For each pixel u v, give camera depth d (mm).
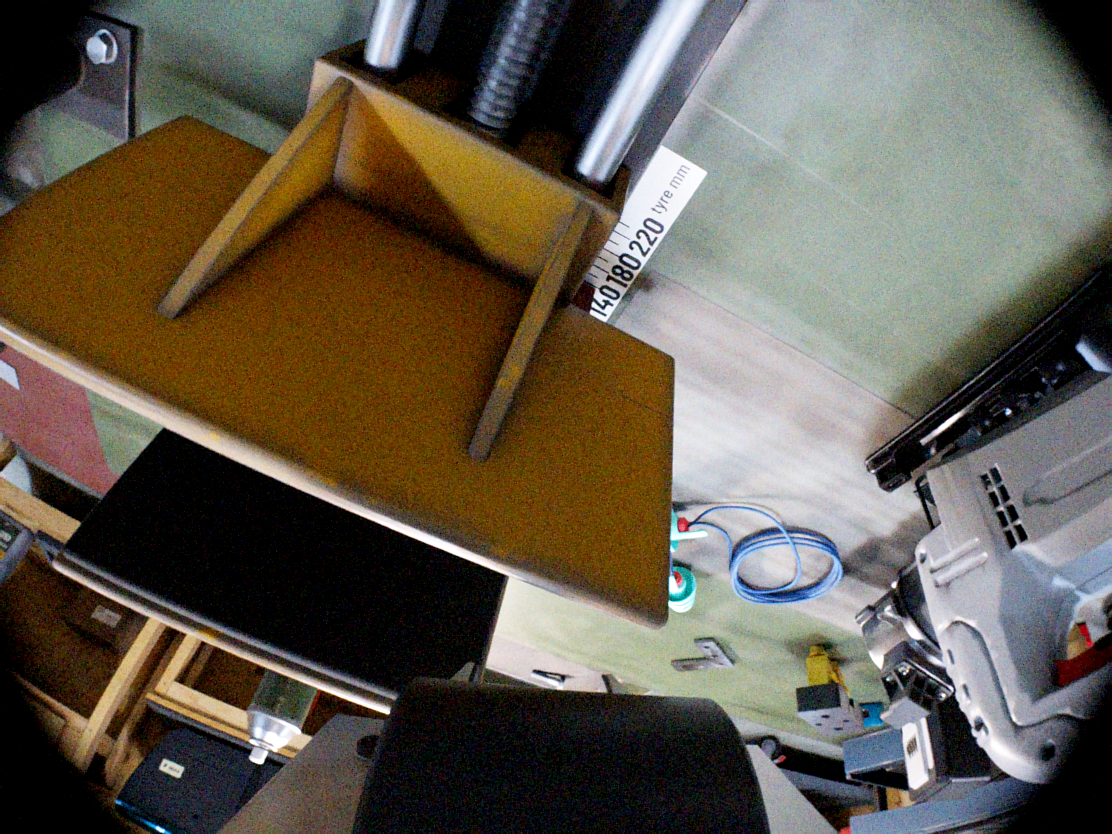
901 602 325
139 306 129
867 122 195
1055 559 193
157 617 230
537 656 706
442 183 188
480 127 187
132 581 225
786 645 480
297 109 228
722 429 313
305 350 145
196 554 246
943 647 229
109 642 1743
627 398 194
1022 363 247
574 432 171
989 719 192
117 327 123
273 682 568
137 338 124
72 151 256
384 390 148
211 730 1538
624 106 174
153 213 150
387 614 270
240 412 125
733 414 304
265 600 248
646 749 59
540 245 198
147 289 133
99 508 236
